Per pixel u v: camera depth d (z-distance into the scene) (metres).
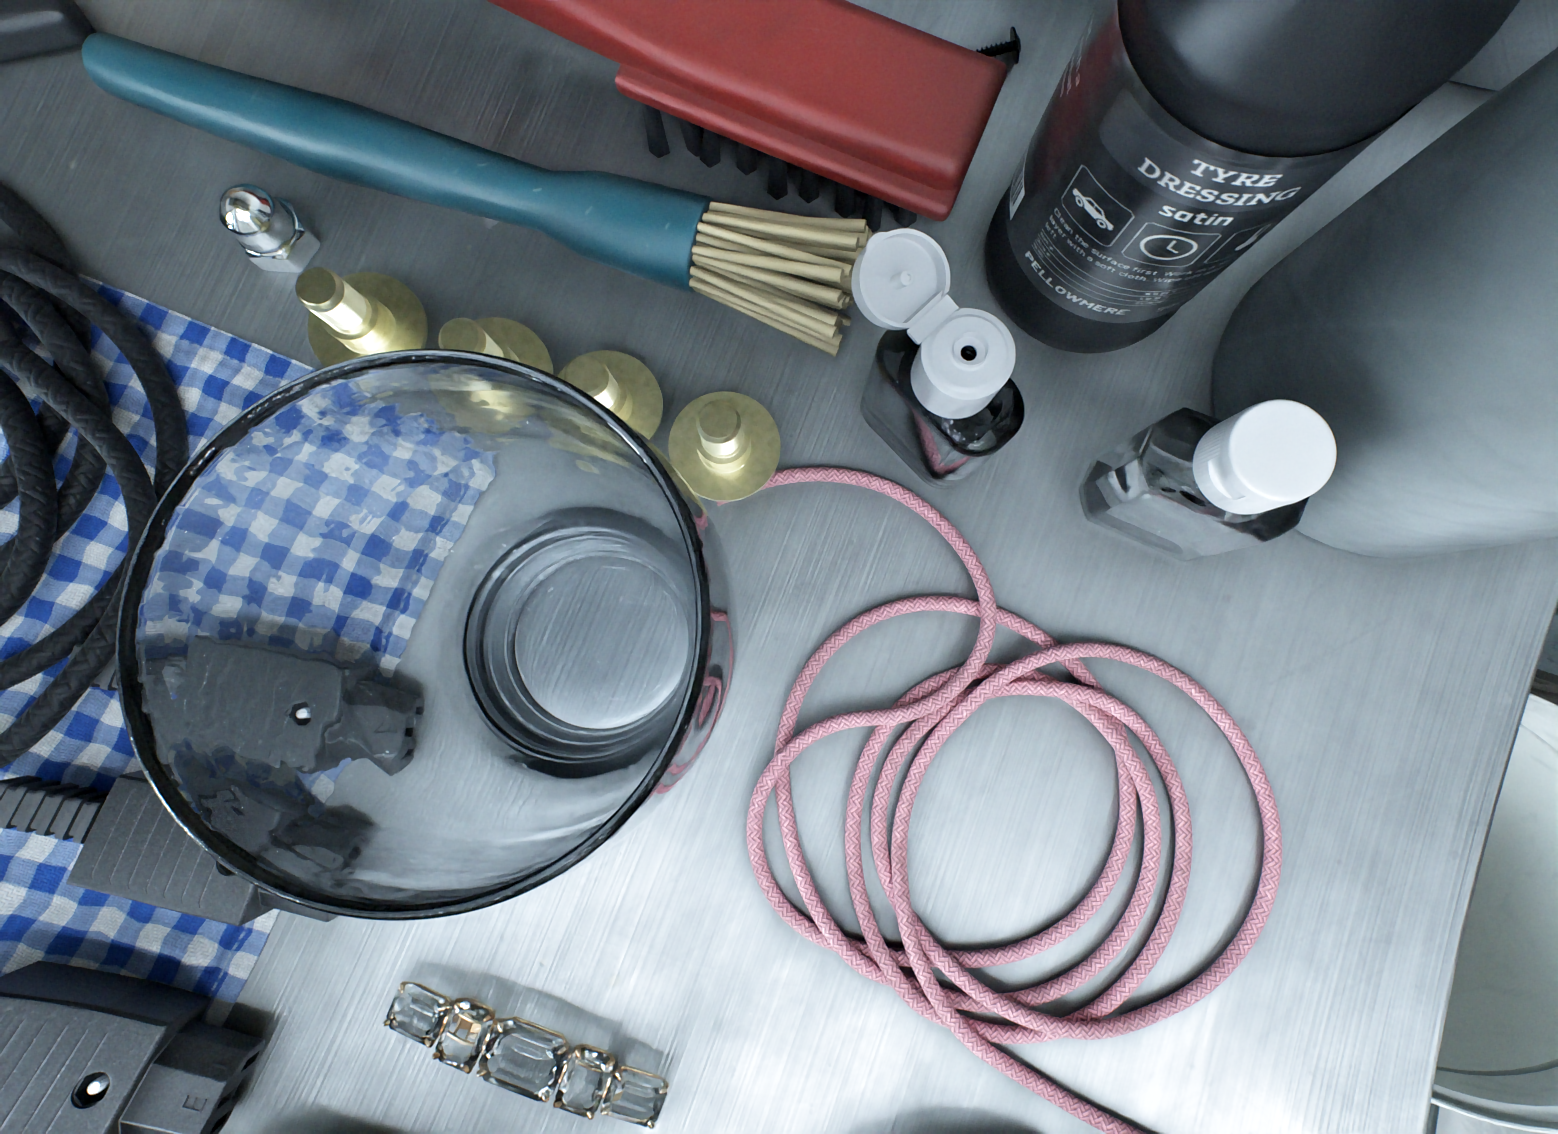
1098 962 0.295
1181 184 0.215
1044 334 0.313
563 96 0.330
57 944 0.295
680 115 0.298
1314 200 0.330
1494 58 0.322
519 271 0.322
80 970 0.292
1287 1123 0.296
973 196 0.328
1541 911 0.910
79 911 0.296
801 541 0.313
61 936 0.295
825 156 0.293
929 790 0.305
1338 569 0.315
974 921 0.300
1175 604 0.313
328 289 0.272
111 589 0.299
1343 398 0.254
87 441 0.303
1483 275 0.204
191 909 0.278
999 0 0.336
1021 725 0.307
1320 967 0.301
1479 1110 0.780
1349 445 0.261
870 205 0.310
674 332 0.321
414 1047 0.294
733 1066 0.294
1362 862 0.304
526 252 0.323
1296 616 0.313
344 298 0.276
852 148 0.289
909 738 0.302
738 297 0.302
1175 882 0.299
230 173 0.324
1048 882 0.302
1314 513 0.298
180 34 0.329
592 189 0.297
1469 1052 0.847
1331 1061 0.298
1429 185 0.226
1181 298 0.279
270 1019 0.294
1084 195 0.241
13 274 0.308
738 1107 0.293
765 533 0.313
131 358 0.306
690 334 0.321
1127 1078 0.296
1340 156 0.204
